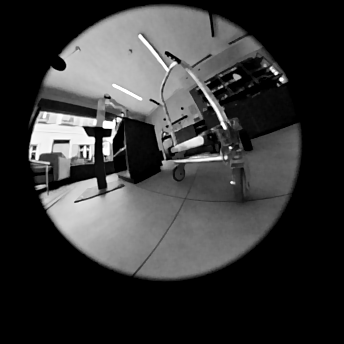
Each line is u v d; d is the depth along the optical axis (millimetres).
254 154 363
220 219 112
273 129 640
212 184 290
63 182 715
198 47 1044
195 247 70
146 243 94
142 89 2156
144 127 914
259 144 494
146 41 840
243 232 57
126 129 675
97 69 1012
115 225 146
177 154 488
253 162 281
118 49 826
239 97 1245
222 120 212
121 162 1200
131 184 599
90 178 1226
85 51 550
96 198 333
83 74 923
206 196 225
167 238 104
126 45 808
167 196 309
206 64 1359
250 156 371
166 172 806
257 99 771
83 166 1168
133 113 3300
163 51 1122
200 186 314
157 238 107
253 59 687
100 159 592
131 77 1607
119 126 791
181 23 555
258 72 713
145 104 2967
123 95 2128
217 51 1009
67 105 1099
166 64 1477
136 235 116
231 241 54
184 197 267
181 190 334
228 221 97
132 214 206
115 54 898
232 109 1130
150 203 273
